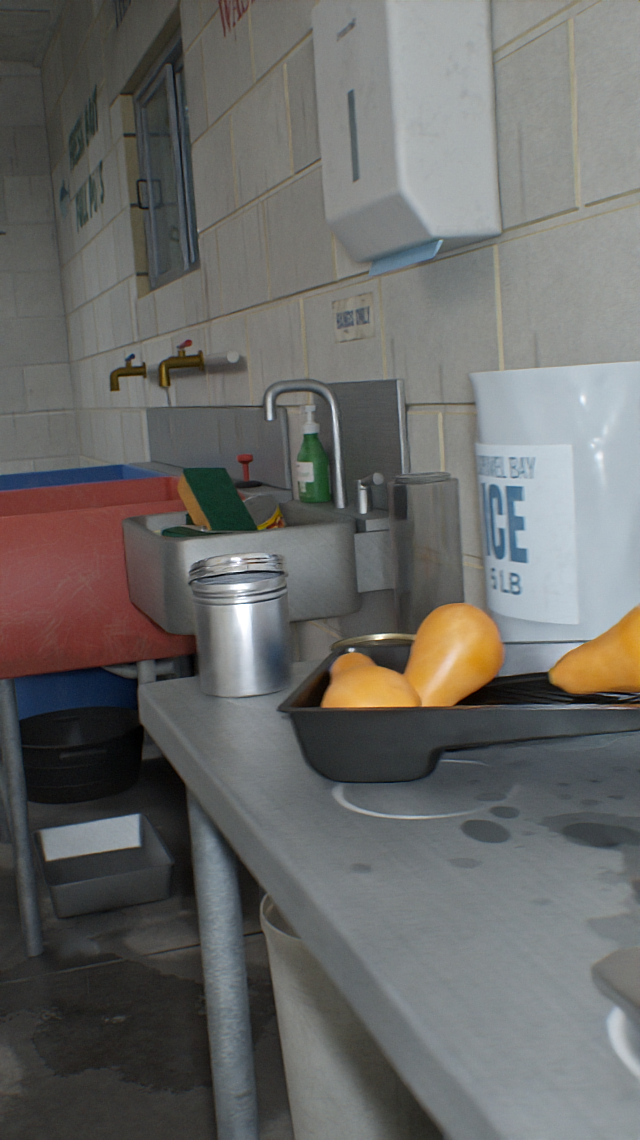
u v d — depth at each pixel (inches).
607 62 49.83
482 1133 18.64
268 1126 73.59
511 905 25.26
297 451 96.30
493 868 27.19
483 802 31.38
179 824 125.94
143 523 86.35
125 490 123.06
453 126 58.28
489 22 58.31
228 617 43.26
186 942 98.91
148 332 148.86
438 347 68.62
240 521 81.64
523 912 24.90
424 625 37.32
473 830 29.52
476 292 63.35
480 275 62.70
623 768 33.20
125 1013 88.27
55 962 97.07
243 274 105.27
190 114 116.94
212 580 45.92
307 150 86.11
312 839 29.70
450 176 58.52
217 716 41.45
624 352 50.99
